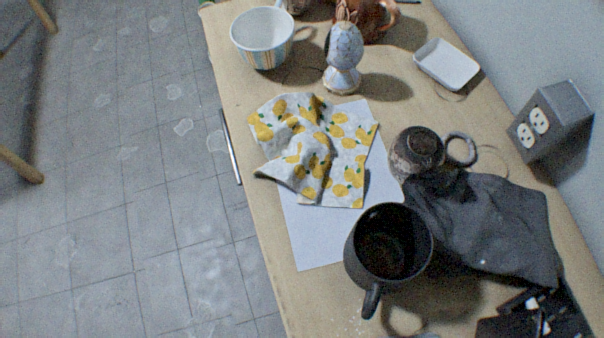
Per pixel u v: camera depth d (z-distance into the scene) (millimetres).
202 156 1578
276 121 553
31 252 1399
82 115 1718
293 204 509
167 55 1862
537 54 465
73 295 1315
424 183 478
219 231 1424
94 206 1490
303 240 485
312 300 451
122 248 1403
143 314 1283
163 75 1800
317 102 562
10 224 1461
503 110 565
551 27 421
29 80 1867
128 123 1677
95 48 1934
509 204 480
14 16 2188
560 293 420
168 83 1772
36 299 1304
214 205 1474
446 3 643
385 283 361
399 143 474
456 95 581
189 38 1910
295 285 460
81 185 1539
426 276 457
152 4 2072
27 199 1517
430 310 437
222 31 668
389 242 470
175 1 2067
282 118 556
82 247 1407
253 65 583
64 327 1255
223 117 693
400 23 659
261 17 602
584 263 446
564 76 428
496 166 521
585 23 364
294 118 532
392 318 436
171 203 1485
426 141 466
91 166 1581
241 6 698
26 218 1473
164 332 1253
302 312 444
